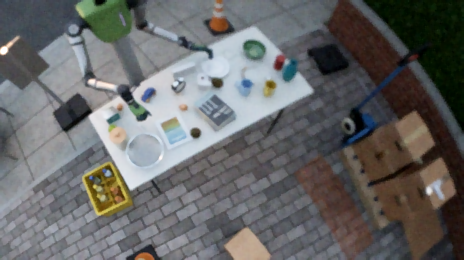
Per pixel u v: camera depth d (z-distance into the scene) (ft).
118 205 7.115
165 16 7.015
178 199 7.237
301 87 3.775
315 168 5.623
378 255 4.837
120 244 7.939
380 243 4.804
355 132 4.724
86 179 7.689
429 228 3.864
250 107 4.271
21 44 4.957
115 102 5.371
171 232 7.341
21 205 9.351
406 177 3.202
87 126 8.278
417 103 3.108
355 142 4.723
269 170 6.186
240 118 4.372
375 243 4.880
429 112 2.839
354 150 4.737
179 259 7.270
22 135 9.337
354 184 5.099
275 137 6.044
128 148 5.030
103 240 8.141
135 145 5.233
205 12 6.449
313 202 5.712
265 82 3.837
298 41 5.314
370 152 4.108
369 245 4.979
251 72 4.179
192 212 7.098
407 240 4.303
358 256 5.144
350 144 4.907
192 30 6.709
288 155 5.934
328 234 5.551
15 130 9.479
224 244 6.755
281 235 6.123
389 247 4.653
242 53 4.202
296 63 3.328
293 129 5.798
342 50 4.669
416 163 3.195
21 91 9.388
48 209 8.892
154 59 7.298
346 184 5.236
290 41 5.435
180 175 7.190
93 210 8.251
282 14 5.353
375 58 3.715
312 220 5.740
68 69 8.537
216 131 4.574
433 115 2.750
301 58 5.381
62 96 8.642
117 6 3.434
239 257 6.100
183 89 4.780
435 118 2.726
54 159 8.781
